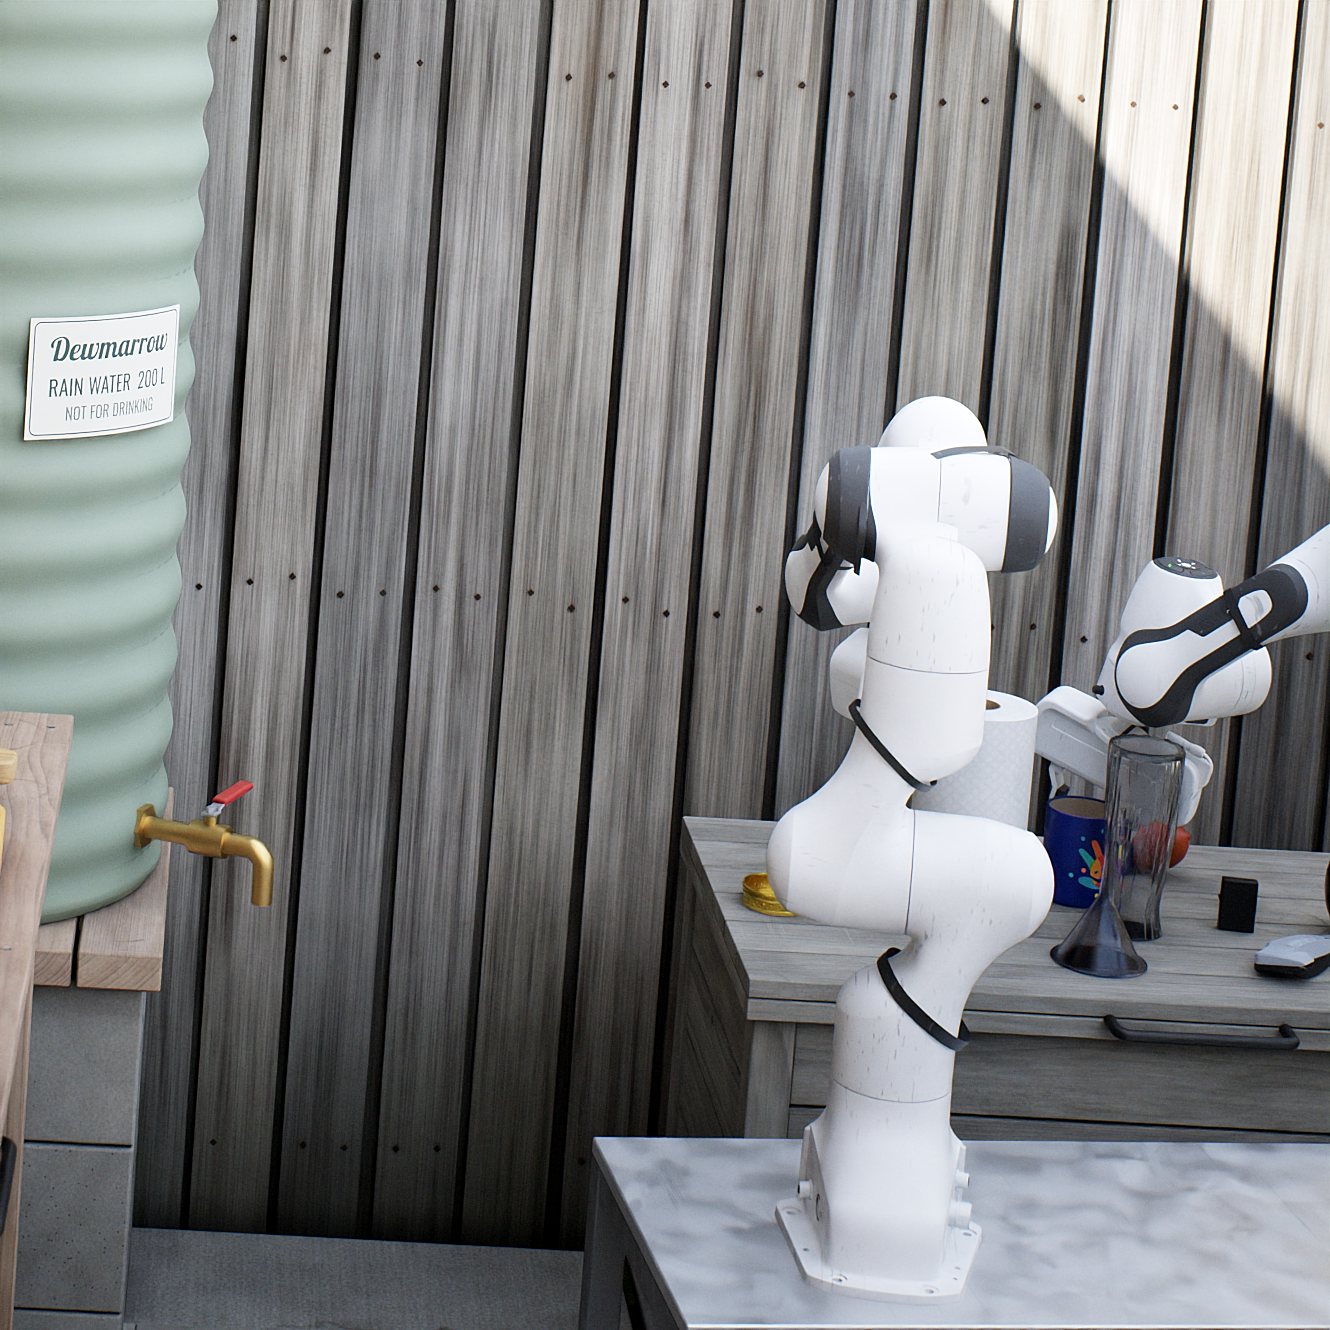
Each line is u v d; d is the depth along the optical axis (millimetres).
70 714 3326
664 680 3929
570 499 3906
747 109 3863
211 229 3862
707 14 3845
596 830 3947
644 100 3855
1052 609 3929
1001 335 3895
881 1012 2964
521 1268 3909
